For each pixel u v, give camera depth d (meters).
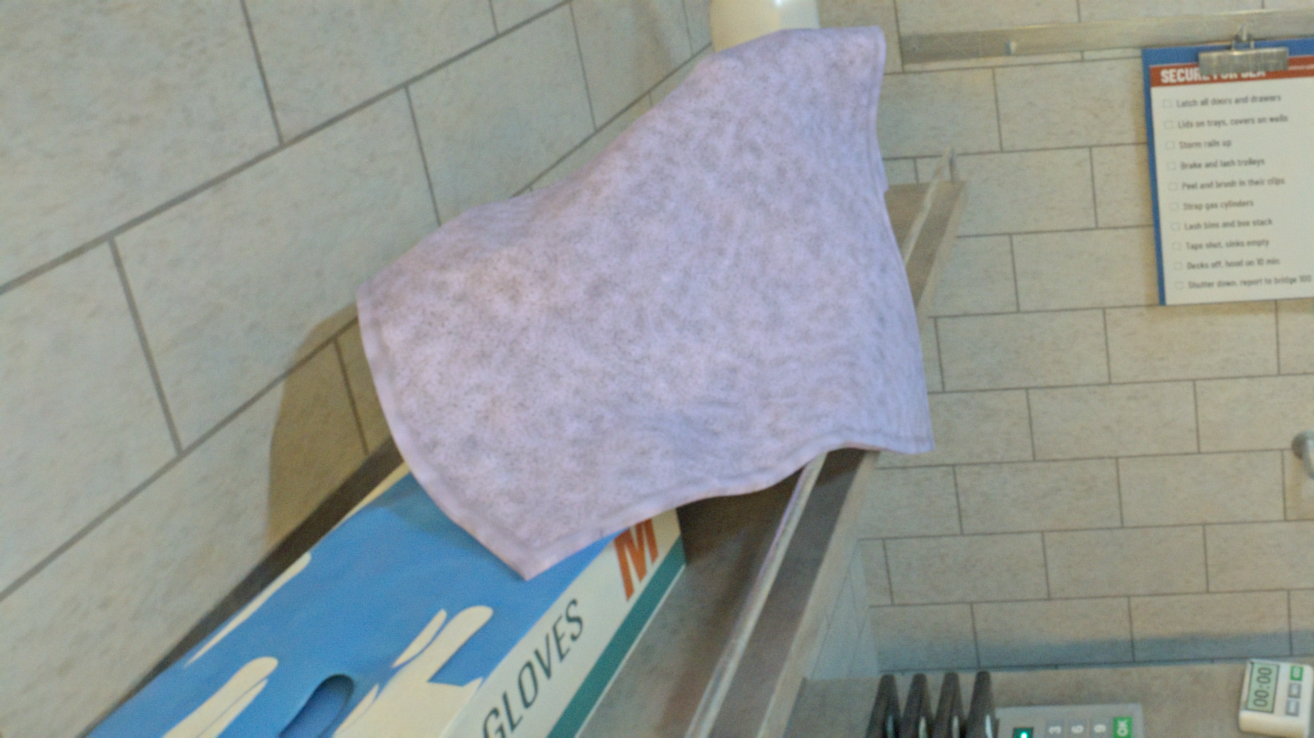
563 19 0.893
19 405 0.456
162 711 0.432
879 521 1.576
